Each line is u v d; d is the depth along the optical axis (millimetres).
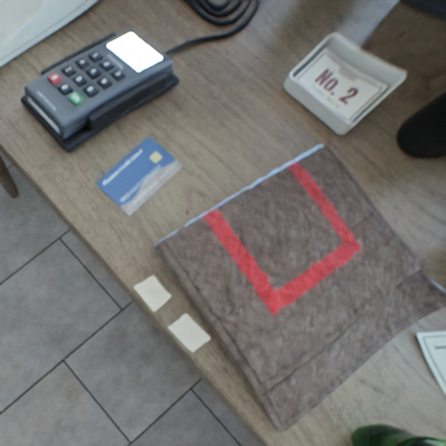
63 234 1150
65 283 1116
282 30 415
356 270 334
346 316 324
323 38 411
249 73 401
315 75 384
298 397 317
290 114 389
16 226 1153
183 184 368
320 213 345
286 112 390
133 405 1043
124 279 347
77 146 367
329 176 355
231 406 326
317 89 381
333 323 323
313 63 387
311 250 337
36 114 363
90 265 1128
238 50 409
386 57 403
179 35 413
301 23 416
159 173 370
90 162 372
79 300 1105
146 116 384
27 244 1141
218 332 321
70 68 350
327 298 328
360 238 341
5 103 388
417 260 337
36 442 1020
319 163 358
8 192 1126
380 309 333
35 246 1140
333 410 322
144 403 1044
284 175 354
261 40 413
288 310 325
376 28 410
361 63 383
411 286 339
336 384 320
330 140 383
